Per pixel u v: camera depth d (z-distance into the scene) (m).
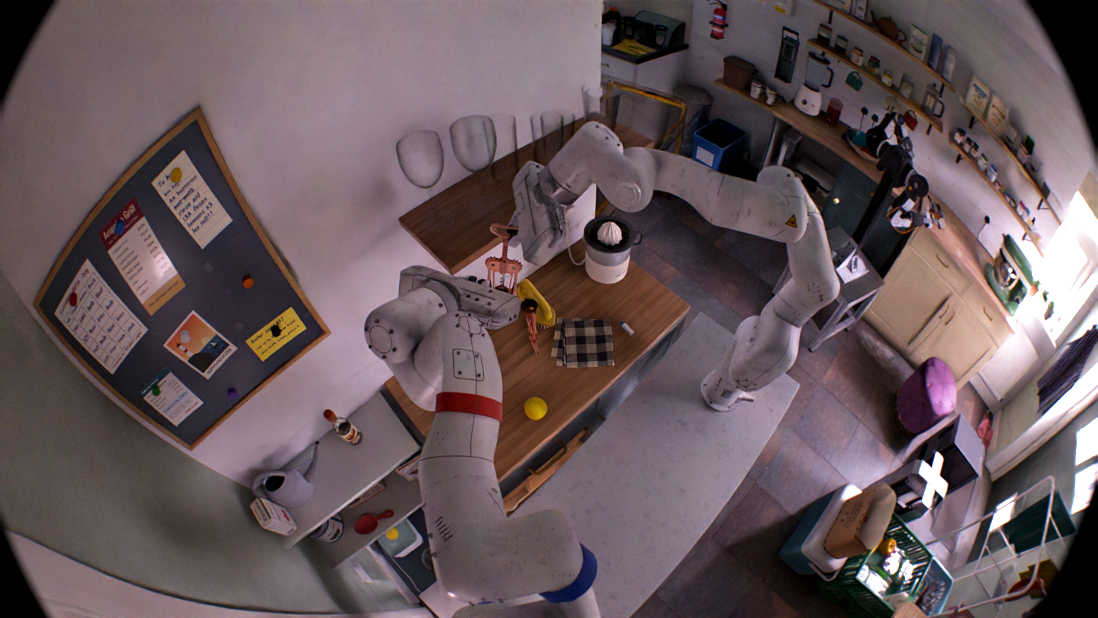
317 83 0.554
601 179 0.631
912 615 0.657
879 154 1.374
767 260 2.519
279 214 0.655
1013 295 1.082
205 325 0.634
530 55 0.814
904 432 1.739
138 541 0.343
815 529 1.354
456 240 0.816
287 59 0.485
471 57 0.726
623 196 0.625
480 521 0.378
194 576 0.442
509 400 1.124
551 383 1.147
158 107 0.355
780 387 1.126
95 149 0.282
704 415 1.101
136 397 0.548
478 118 0.844
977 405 1.720
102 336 0.431
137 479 0.458
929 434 1.718
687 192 0.689
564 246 1.402
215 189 0.519
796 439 1.862
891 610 0.926
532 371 1.169
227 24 0.363
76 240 0.310
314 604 0.802
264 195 0.609
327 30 0.499
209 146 0.463
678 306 1.264
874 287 1.790
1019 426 1.129
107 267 0.398
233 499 0.832
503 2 0.675
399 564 1.636
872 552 1.249
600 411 1.260
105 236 0.371
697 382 1.157
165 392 0.612
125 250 0.420
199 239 0.541
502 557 0.349
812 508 1.595
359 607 1.024
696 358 1.199
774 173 0.621
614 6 2.714
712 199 0.615
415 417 1.105
